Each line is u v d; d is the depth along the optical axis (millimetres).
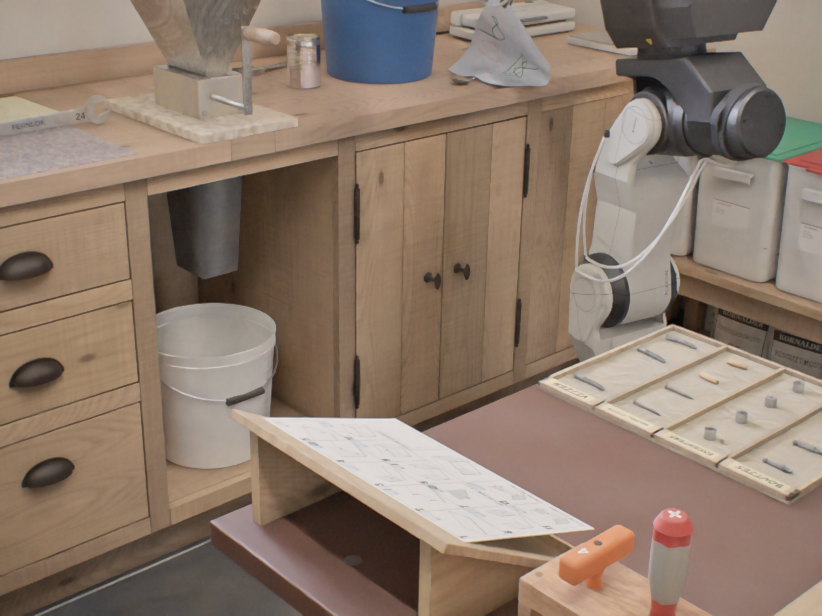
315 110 2459
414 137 2572
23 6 2527
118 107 2397
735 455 1398
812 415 1505
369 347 2674
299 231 2638
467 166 2710
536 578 986
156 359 2292
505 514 1147
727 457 1392
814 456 1413
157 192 2181
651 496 1331
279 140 2307
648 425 1460
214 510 2577
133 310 2226
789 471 1371
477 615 1121
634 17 1987
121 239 2160
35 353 2112
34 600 2332
